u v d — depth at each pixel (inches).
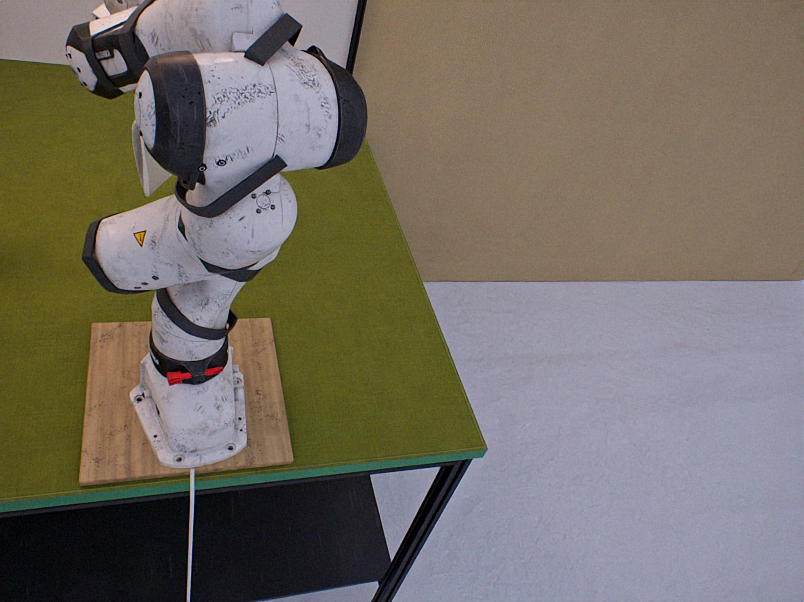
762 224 124.46
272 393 45.61
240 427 42.69
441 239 106.40
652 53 90.58
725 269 132.13
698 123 101.99
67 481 38.44
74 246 51.86
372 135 89.00
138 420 41.74
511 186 101.86
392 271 58.65
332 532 67.30
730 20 89.84
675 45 90.57
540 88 90.20
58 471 38.74
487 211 104.43
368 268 58.18
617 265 122.58
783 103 103.37
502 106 90.79
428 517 53.96
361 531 68.11
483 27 81.66
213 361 39.95
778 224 125.69
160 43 27.80
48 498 37.58
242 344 48.08
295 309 52.56
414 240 105.07
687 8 86.84
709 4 87.22
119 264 31.97
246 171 24.22
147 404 42.27
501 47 84.25
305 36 74.81
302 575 63.50
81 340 45.70
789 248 132.34
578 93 92.36
